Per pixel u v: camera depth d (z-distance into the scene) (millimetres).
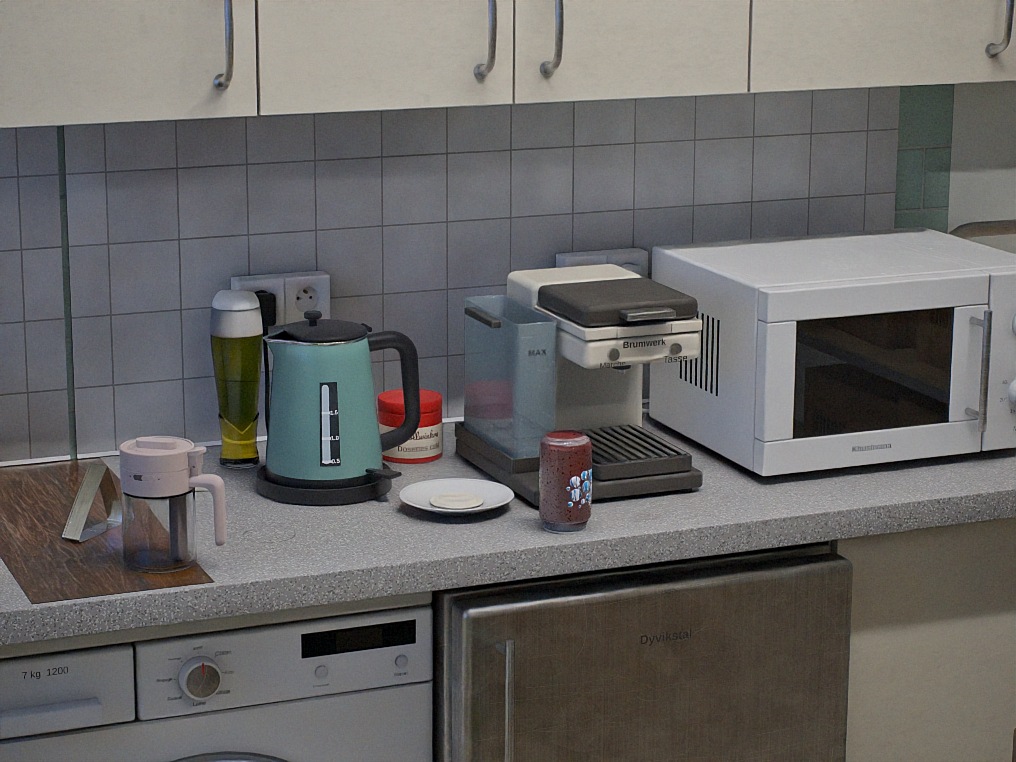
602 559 2993
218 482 2835
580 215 3557
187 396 3385
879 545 3196
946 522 3181
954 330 3281
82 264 3285
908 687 3266
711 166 3623
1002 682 3325
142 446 2843
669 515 3087
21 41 2867
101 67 2910
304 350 3107
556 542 2973
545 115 3500
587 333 3090
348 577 2865
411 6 3044
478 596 2987
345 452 3127
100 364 3326
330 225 3411
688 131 3595
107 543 2960
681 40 3200
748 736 3111
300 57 3003
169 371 3366
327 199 3400
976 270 3310
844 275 3257
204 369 3386
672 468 3167
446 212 3474
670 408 3461
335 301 3439
